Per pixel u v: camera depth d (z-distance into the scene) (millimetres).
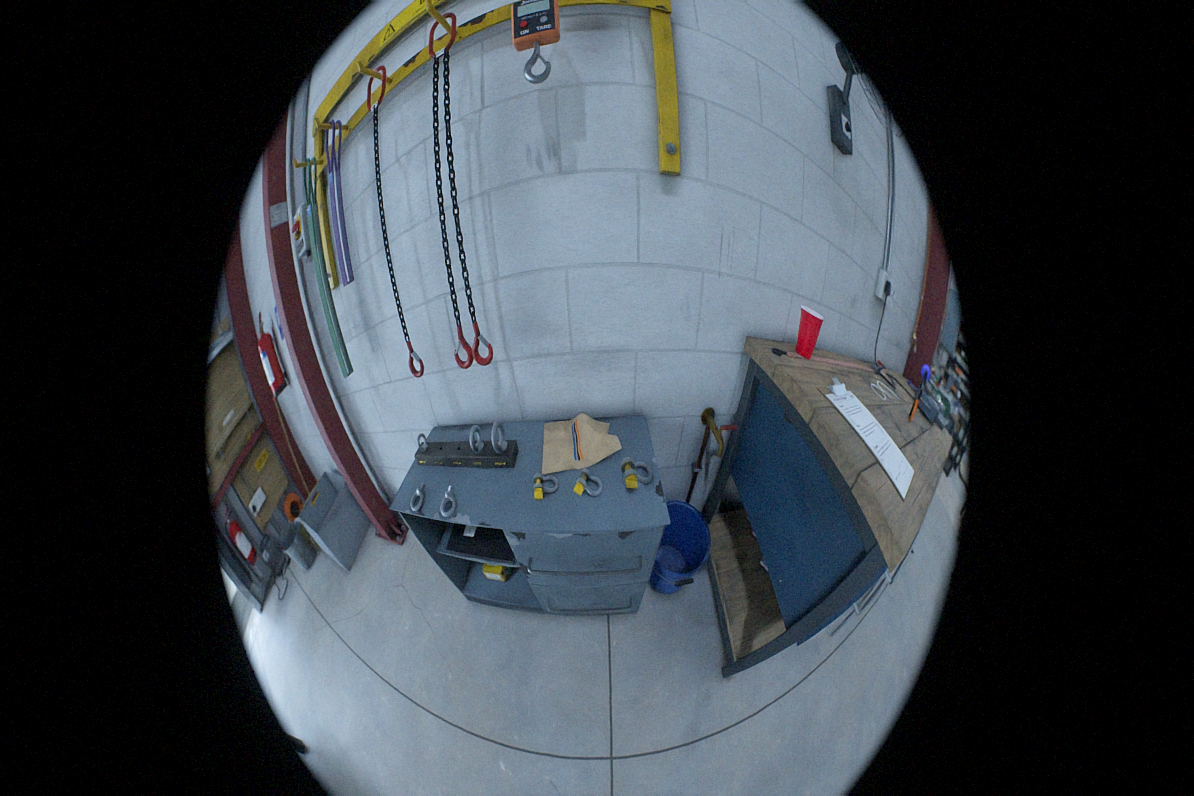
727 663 629
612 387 718
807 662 467
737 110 285
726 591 736
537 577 626
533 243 513
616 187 445
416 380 697
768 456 564
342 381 677
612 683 669
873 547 149
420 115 280
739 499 1016
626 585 649
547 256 531
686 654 703
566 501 545
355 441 866
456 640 753
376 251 453
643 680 663
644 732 520
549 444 677
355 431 829
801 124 227
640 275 553
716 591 778
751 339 570
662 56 234
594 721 569
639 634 796
